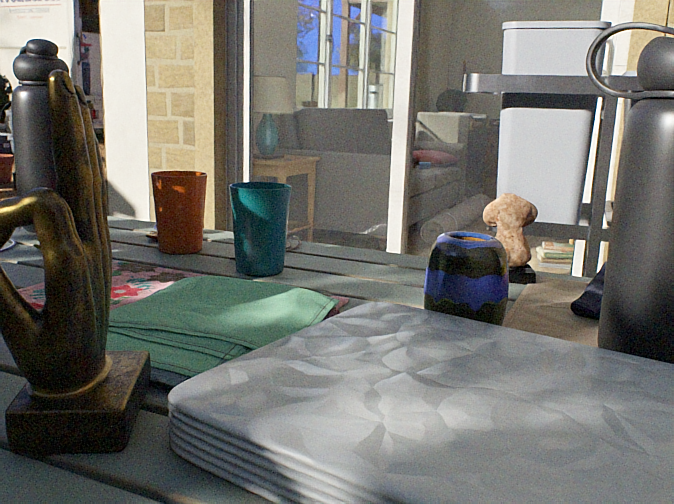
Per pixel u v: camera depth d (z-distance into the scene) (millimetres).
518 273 795
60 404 389
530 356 471
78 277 379
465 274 561
